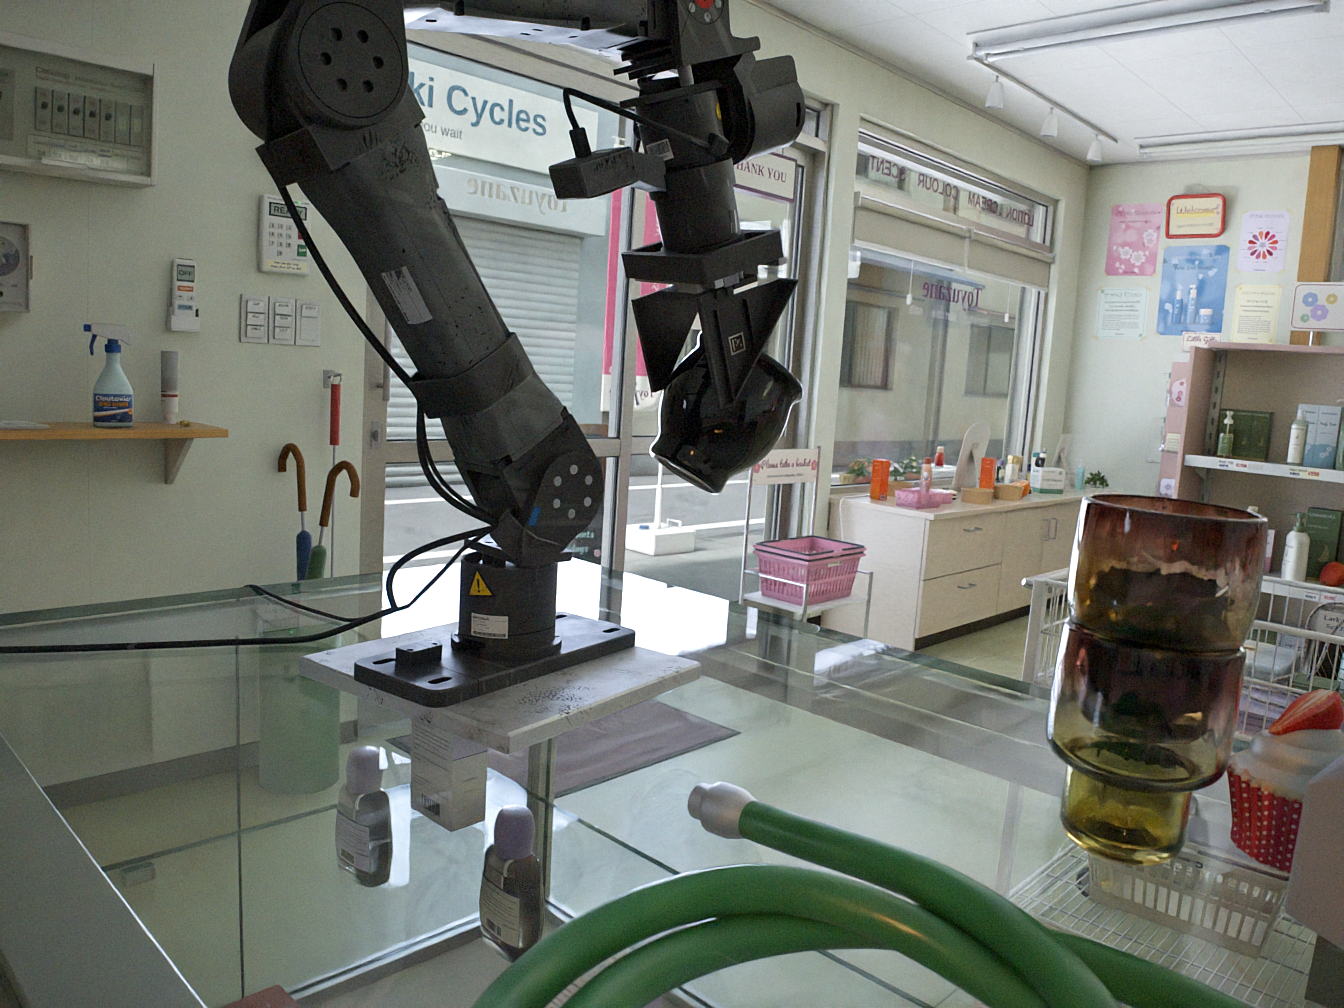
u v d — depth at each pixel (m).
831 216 4.113
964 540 4.280
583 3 0.572
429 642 0.594
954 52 4.040
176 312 2.305
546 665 0.607
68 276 2.149
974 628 4.558
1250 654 1.821
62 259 2.135
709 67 0.675
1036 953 0.301
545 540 0.591
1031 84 4.384
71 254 2.147
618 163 0.625
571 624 0.690
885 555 4.190
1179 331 5.574
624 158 0.627
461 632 0.613
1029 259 5.527
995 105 4.227
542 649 0.607
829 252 4.136
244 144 2.385
